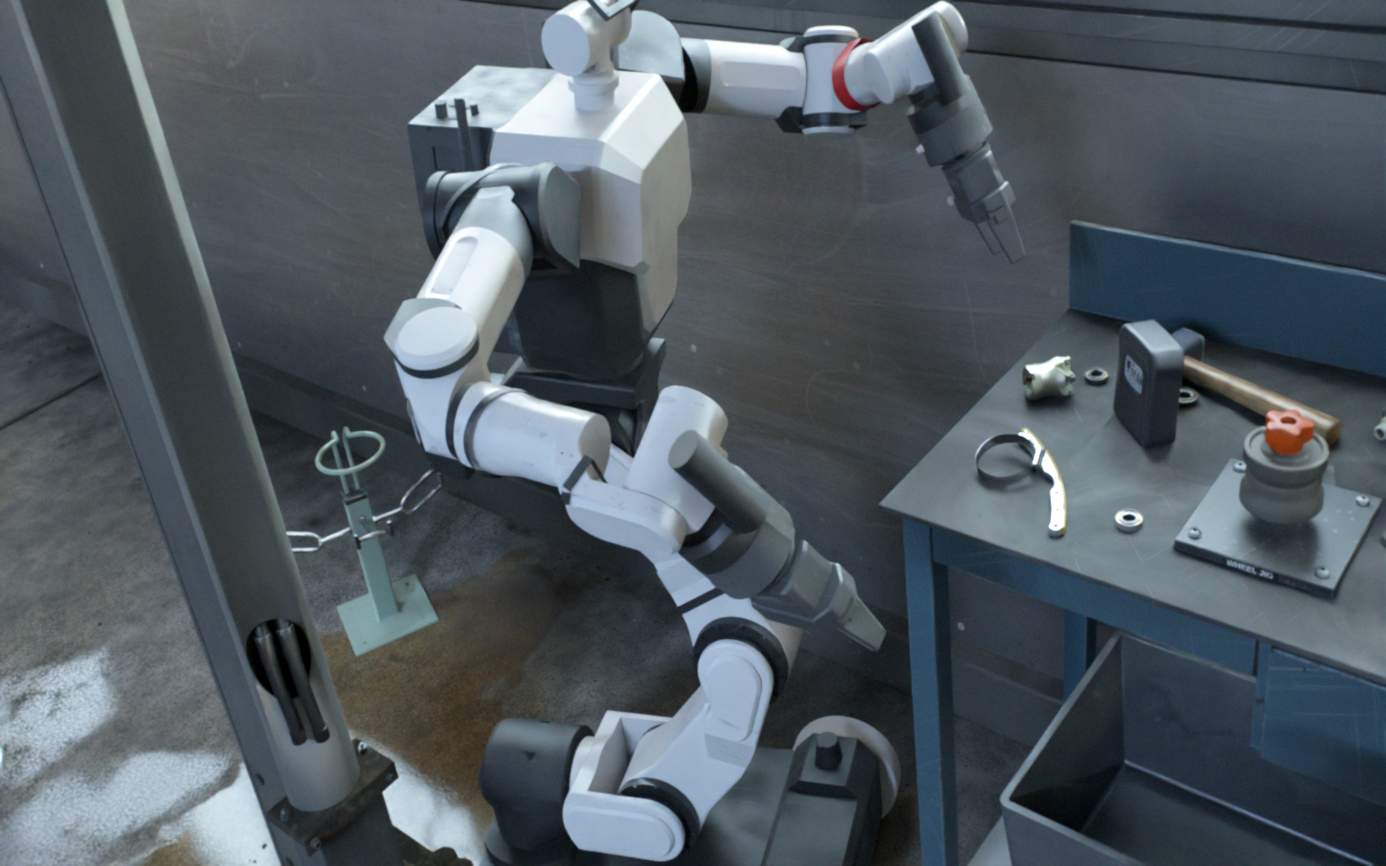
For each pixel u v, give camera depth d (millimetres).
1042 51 1975
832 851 2157
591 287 1630
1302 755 1393
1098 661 2005
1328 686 1337
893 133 2208
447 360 1223
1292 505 1429
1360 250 1805
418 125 1619
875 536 2644
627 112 1619
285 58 3252
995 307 2226
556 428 1178
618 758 2254
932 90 1646
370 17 2969
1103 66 1928
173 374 1821
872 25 2143
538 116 1615
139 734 2934
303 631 2165
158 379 1827
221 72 3467
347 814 2201
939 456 1693
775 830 2211
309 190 3438
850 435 2569
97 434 4091
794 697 2747
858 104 1848
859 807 2230
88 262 1829
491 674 2935
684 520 1133
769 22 2271
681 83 1782
